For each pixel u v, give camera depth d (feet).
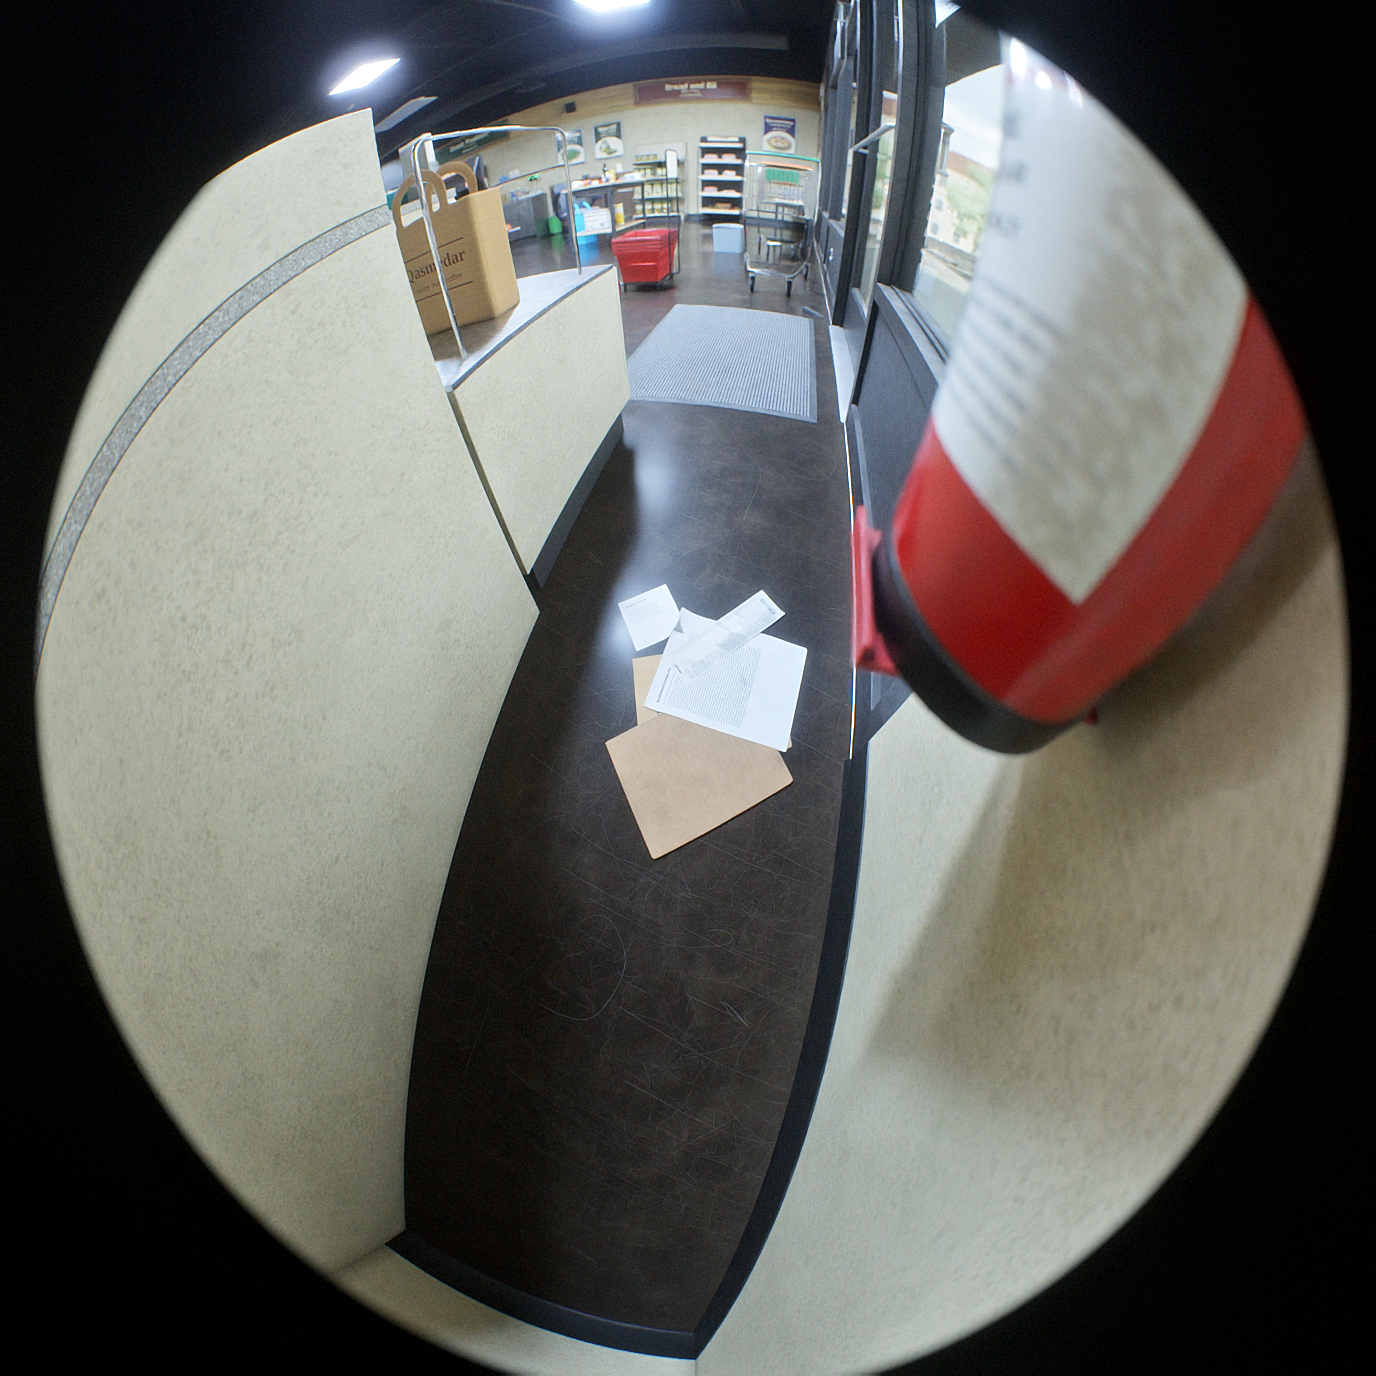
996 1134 0.360
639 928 2.009
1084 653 0.323
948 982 0.833
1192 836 0.245
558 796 2.337
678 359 4.762
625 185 8.950
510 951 1.922
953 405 0.363
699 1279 0.807
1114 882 0.404
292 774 1.007
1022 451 0.278
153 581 0.353
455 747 2.123
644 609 2.907
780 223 14.939
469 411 1.660
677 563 3.092
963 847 0.994
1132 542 0.211
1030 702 0.426
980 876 0.867
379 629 1.435
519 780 2.377
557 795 2.339
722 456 3.701
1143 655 0.282
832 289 6.146
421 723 1.803
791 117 8.888
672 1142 1.421
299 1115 0.515
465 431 1.707
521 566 2.592
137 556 0.271
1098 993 0.332
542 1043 1.685
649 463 3.669
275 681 0.916
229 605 0.679
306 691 1.070
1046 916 0.565
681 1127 1.470
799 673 2.665
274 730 0.920
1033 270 0.165
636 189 13.523
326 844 1.171
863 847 1.846
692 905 2.064
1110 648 0.295
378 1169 0.809
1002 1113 0.387
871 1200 0.553
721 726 2.490
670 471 3.603
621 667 2.709
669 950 1.955
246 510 0.673
